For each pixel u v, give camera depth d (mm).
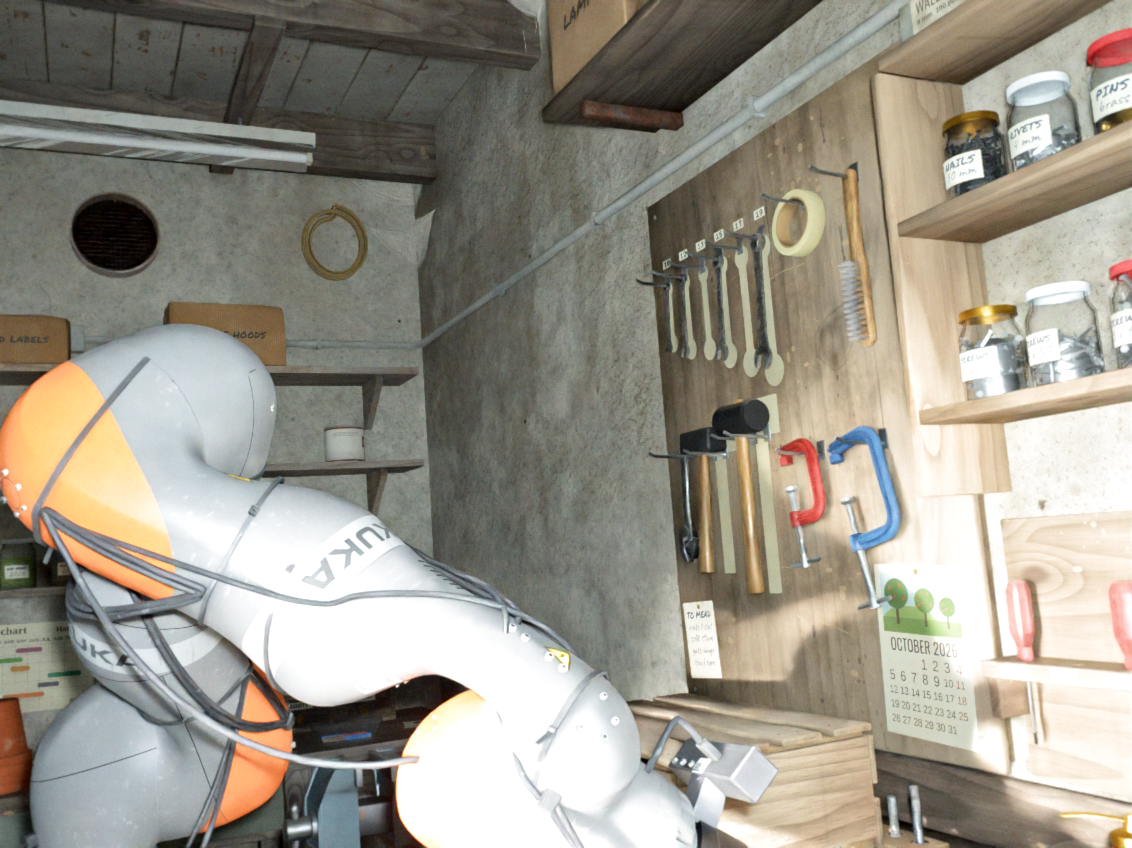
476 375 3124
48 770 966
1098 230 1213
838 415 1583
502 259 2920
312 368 3202
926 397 1287
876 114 1334
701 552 1831
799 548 1673
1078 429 1241
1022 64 1308
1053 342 1138
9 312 3086
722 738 1127
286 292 3445
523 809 668
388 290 3596
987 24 1224
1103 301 1209
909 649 1452
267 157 2844
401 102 3275
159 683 690
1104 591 1186
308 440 3406
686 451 1824
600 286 2373
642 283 2005
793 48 1724
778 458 1720
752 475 1788
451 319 3248
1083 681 1141
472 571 3178
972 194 1192
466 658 687
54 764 965
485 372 3054
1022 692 1270
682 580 2001
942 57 1302
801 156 1655
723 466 1867
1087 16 1223
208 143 2813
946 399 1300
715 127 1938
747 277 1793
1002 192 1156
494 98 2960
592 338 2414
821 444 1616
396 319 3593
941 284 1325
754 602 1787
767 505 1749
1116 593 1113
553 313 2611
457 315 3195
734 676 1845
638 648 2233
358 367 3264
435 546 3508
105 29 2717
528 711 670
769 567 1746
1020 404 1135
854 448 1551
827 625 1612
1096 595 1195
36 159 3177
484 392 3064
